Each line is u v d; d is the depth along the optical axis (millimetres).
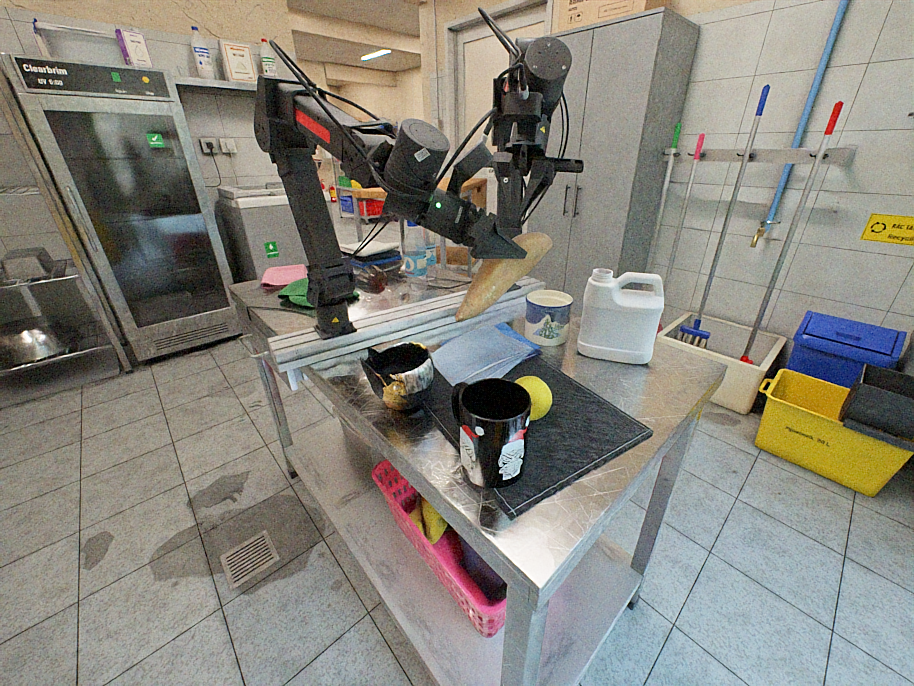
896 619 1032
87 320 2343
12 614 1045
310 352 721
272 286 1125
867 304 1758
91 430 1726
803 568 1157
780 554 1197
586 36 1885
